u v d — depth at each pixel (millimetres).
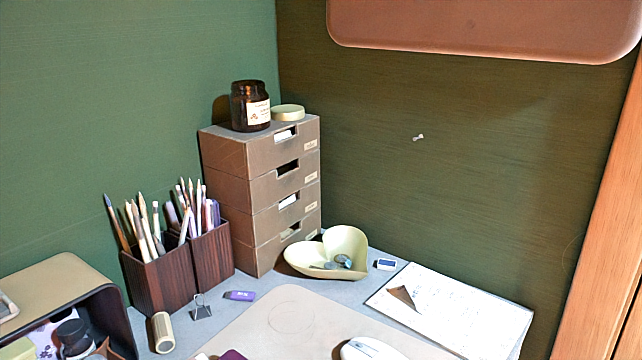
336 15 613
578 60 450
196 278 629
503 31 483
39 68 455
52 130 481
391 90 625
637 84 431
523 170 545
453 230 640
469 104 560
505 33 482
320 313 597
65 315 522
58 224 511
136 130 562
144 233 534
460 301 609
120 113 539
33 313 414
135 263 557
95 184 536
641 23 408
